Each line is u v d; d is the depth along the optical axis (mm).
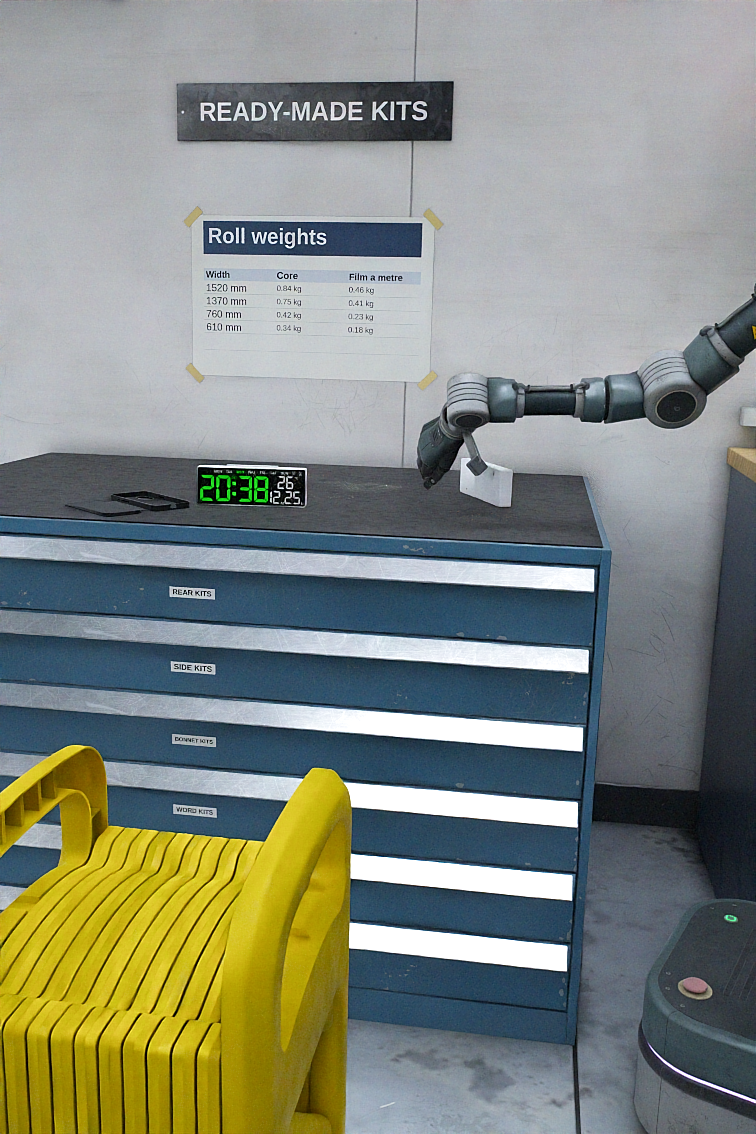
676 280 2287
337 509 1851
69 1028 686
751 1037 1408
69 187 2445
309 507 1864
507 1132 1557
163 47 2348
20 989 747
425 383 2414
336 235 2375
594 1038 1771
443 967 1757
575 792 1657
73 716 1763
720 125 2210
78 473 2216
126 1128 686
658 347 2322
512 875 1691
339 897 892
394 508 1877
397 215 2347
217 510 1809
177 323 2473
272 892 687
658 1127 1491
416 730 1649
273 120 2340
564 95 2244
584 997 1880
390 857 1729
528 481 2273
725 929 1665
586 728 1633
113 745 1763
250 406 2488
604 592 1584
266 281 2420
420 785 1701
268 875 698
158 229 2434
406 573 1599
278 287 2419
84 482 2091
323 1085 951
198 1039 678
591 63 2223
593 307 2325
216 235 2416
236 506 1855
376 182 2339
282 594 1662
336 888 894
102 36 2362
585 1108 1609
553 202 2292
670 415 1650
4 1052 690
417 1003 1778
